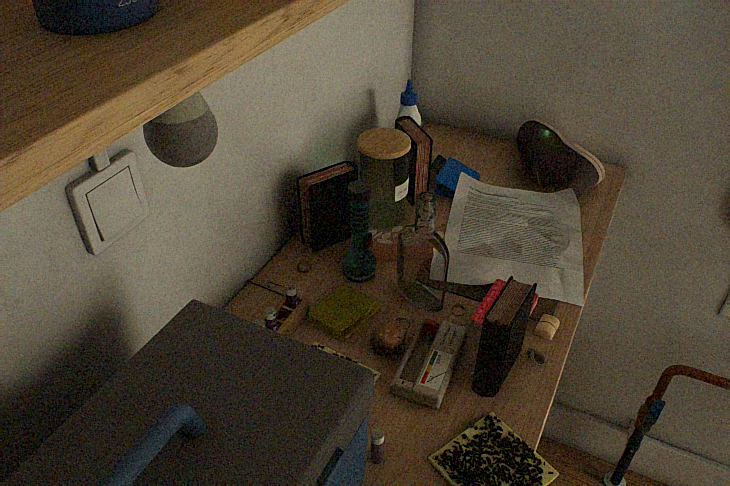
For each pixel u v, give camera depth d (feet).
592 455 5.400
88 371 2.172
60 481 1.545
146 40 1.192
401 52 3.895
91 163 1.898
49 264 1.881
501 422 2.337
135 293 2.280
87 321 2.098
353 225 2.815
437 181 3.516
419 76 4.128
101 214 1.968
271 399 1.749
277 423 1.687
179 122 1.563
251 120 2.632
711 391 4.499
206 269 2.651
